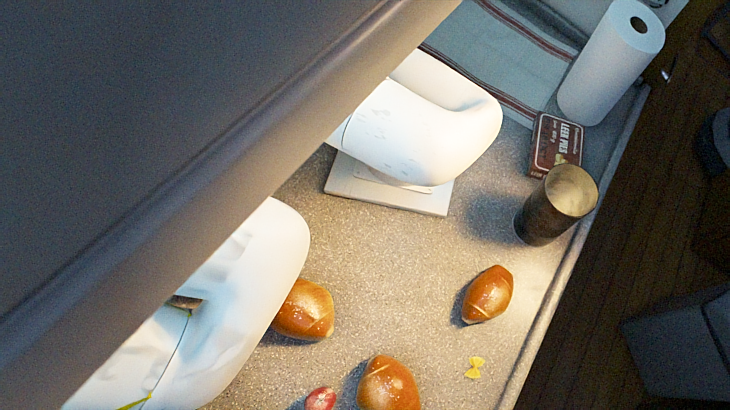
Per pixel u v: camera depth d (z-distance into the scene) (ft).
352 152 1.130
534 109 3.041
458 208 2.518
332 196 2.198
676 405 6.216
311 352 1.940
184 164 0.412
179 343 0.882
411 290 2.239
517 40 3.173
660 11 3.068
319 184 2.186
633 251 6.760
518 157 2.845
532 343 2.402
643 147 7.662
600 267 6.345
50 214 0.312
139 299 0.442
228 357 0.915
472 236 2.504
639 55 2.507
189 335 0.900
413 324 2.191
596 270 6.292
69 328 0.375
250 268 0.878
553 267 2.705
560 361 5.548
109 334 0.429
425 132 1.130
